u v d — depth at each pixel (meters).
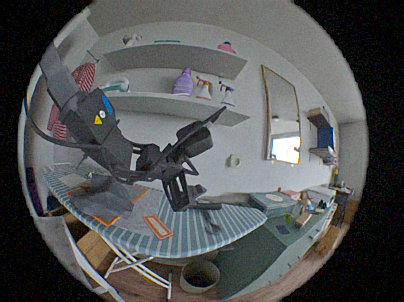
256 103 0.594
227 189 0.569
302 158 0.630
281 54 0.634
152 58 0.457
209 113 0.434
